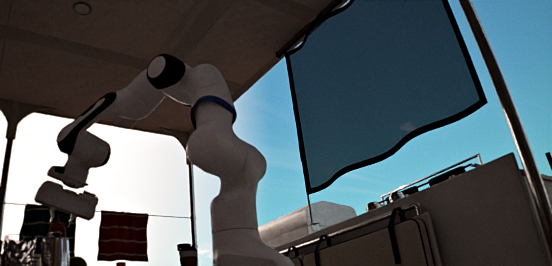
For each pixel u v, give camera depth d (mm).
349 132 1896
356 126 1888
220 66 2559
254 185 1009
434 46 1625
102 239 2562
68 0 1870
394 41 1743
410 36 1704
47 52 2182
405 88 1654
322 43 2137
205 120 1026
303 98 2276
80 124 1223
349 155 1863
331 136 1977
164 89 1163
